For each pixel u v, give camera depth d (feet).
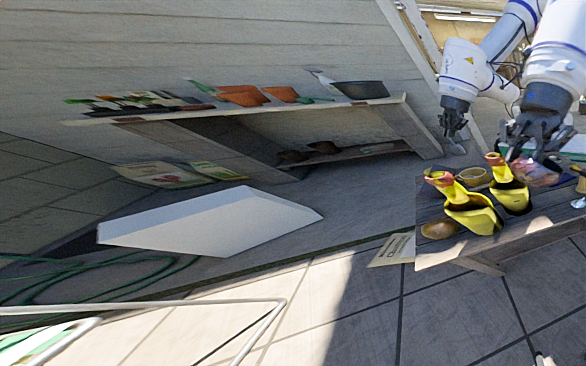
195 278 2.840
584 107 10.603
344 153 5.352
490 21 14.601
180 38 3.501
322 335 2.241
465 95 1.695
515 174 0.930
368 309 2.477
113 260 3.109
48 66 3.239
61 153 3.960
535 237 2.893
